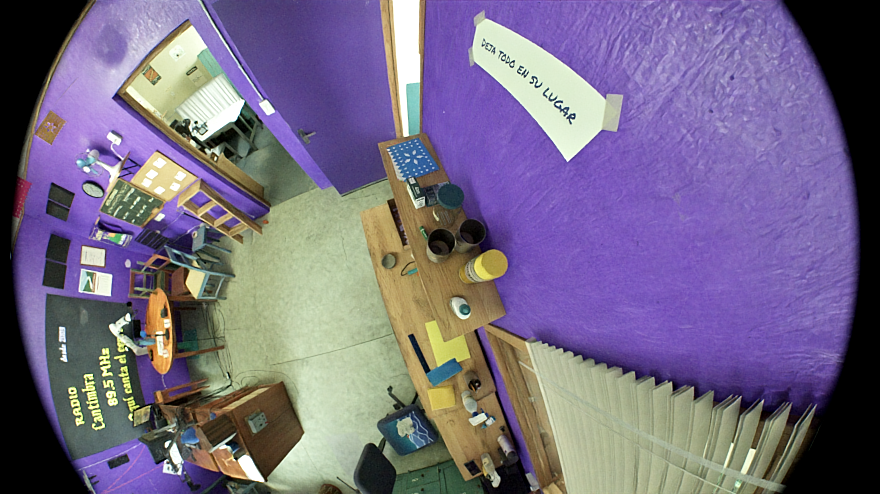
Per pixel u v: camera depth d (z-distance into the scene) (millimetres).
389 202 1028
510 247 378
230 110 1544
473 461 729
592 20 64
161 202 709
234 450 477
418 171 604
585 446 177
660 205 92
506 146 274
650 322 114
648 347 114
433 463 1238
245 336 1418
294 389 1344
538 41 125
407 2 592
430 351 879
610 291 165
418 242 536
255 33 339
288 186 2006
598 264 176
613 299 161
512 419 742
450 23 228
